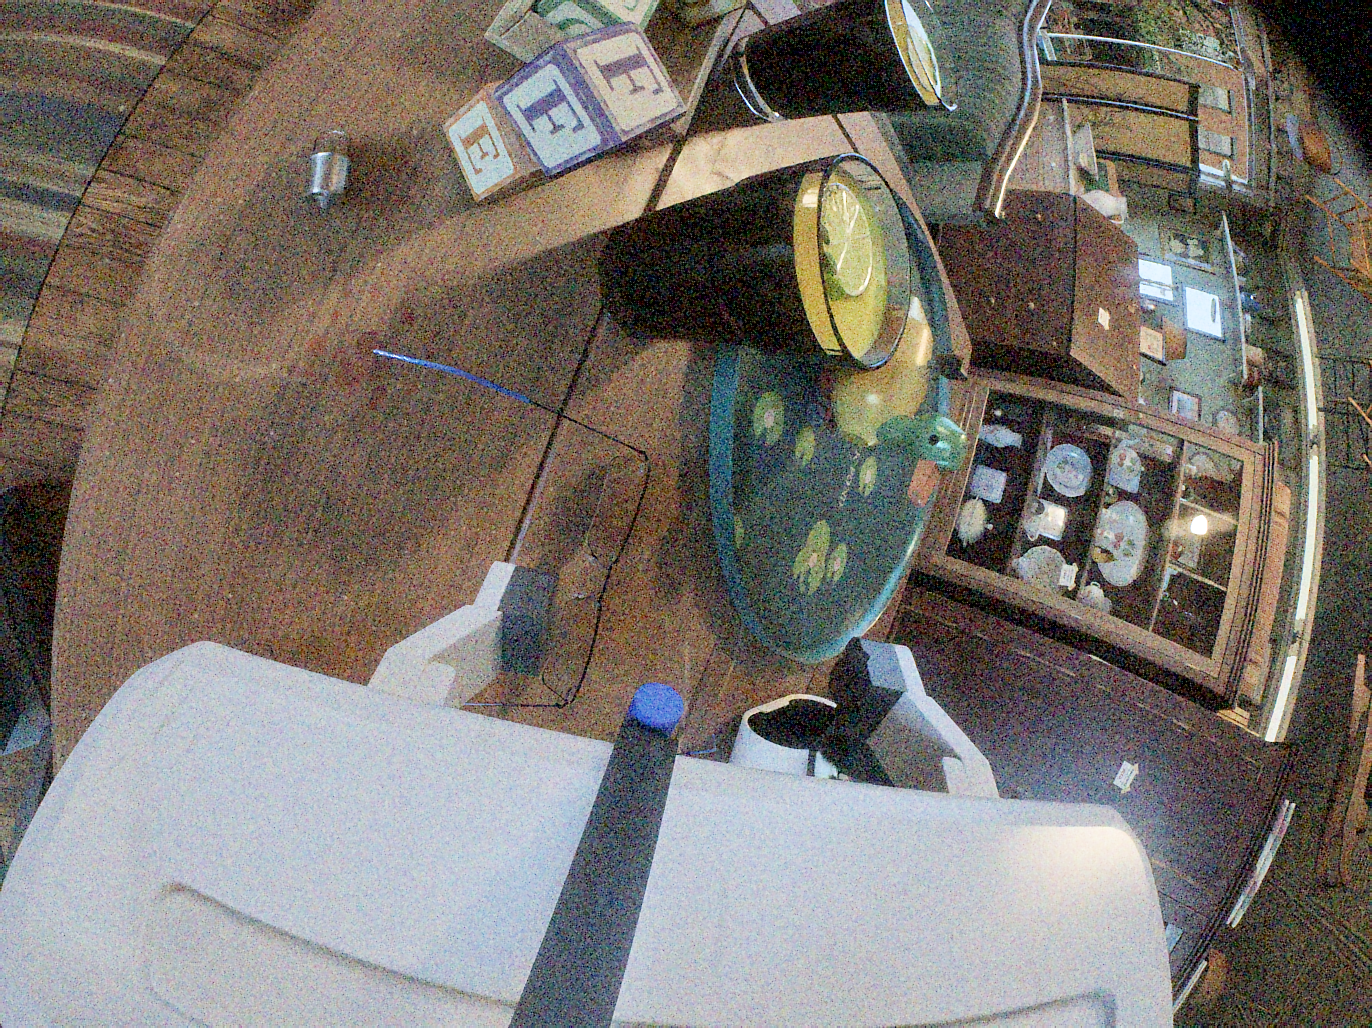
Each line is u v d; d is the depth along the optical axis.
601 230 0.224
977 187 0.480
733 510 0.349
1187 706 0.952
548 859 0.062
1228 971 1.090
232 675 0.073
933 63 0.164
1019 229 1.484
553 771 0.071
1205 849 0.802
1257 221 1.207
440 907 0.056
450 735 0.073
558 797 0.068
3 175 0.272
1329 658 1.114
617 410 0.269
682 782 0.073
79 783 0.050
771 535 0.387
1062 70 1.061
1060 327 1.392
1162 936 0.052
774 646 0.412
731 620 0.397
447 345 0.203
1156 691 1.041
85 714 0.151
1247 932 1.103
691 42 0.193
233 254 0.138
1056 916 0.058
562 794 0.069
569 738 0.077
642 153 0.218
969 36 0.386
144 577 0.156
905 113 0.480
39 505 0.540
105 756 0.055
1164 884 0.879
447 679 0.089
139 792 0.056
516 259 0.206
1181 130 0.825
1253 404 1.818
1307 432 1.414
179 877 0.050
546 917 0.057
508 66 0.161
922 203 0.544
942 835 0.069
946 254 1.748
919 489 0.294
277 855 0.056
